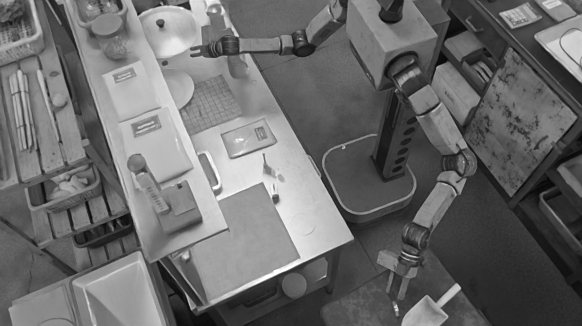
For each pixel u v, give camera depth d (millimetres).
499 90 2395
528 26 2188
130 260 1791
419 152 2949
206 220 1279
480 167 2865
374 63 1654
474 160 1635
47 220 1799
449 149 1612
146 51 1594
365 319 1583
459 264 2586
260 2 3662
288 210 1900
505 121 2446
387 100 2172
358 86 3223
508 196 2715
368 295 1623
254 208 1908
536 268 2563
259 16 3586
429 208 1560
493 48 2335
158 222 1280
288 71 3307
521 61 2176
